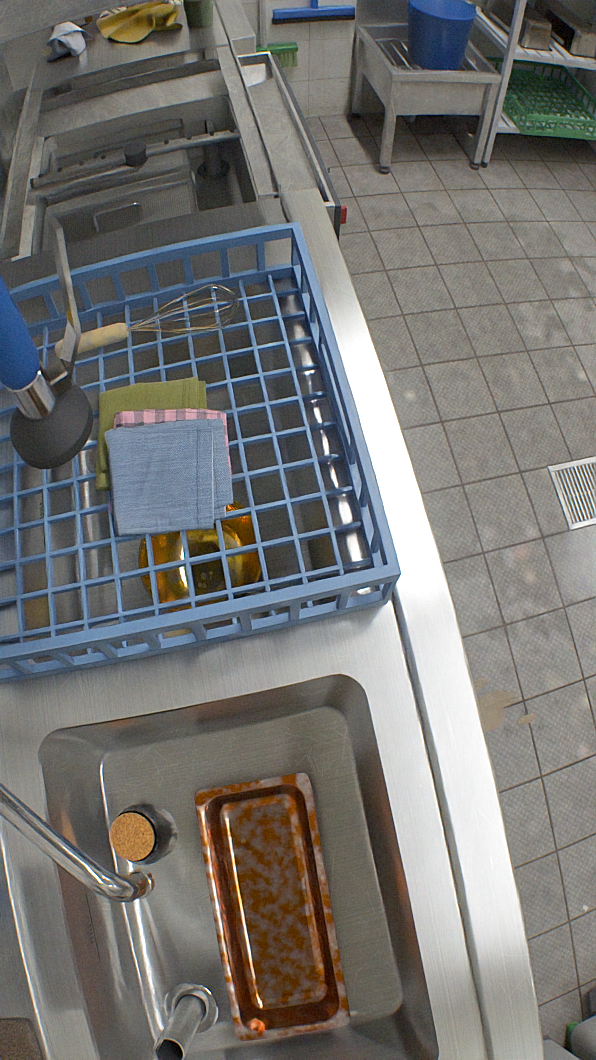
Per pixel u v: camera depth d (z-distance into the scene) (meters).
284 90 1.177
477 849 0.610
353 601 0.706
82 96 1.239
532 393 1.875
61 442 0.429
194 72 1.263
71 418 0.431
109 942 0.716
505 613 1.622
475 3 1.929
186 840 0.858
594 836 1.391
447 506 1.736
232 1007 0.697
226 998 0.766
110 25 1.287
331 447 0.802
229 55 1.193
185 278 0.912
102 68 1.199
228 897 0.815
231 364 1.070
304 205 0.952
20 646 0.610
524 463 1.784
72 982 0.566
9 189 1.015
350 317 0.862
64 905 0.612
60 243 0.323
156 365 1.024
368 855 0.847
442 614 0.707
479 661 1.577
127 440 0.742
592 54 1.807
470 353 1.929
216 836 0.838
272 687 0.694
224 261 0.852
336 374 0.724
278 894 0.827
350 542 0.755
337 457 0.780
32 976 0.562
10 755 0.663
